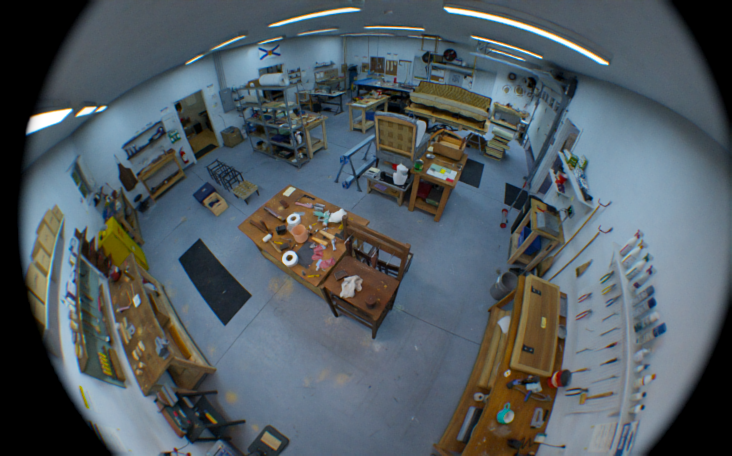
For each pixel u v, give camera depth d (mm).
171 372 1213
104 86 591
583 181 1866
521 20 775
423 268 2857
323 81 7598
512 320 1517
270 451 1015
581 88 2227
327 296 1806
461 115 5037
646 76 384
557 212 2497
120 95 1794
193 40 1220
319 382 1748
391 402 1635
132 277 1342
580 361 918
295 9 1310
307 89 7195
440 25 2442
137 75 1275
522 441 709
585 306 1227
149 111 2775
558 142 3229
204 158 4920
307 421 1403
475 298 2525
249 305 2287
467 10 906
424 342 2133
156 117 3038
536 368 1088
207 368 1454
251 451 947
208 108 4373
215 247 2857
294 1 1016
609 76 1078
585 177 1965
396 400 1652
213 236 3008
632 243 828
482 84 7015
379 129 3214
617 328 713
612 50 474
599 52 579
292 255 1978
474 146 5607
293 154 4661
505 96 6784
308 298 2462
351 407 1577
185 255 2651
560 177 2420
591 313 1099
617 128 1281
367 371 1883
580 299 1347
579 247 1734
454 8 934
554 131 3405
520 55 4123
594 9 245
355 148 3747
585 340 1005
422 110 5537
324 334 2155
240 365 1718
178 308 2008
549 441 583
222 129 5131
